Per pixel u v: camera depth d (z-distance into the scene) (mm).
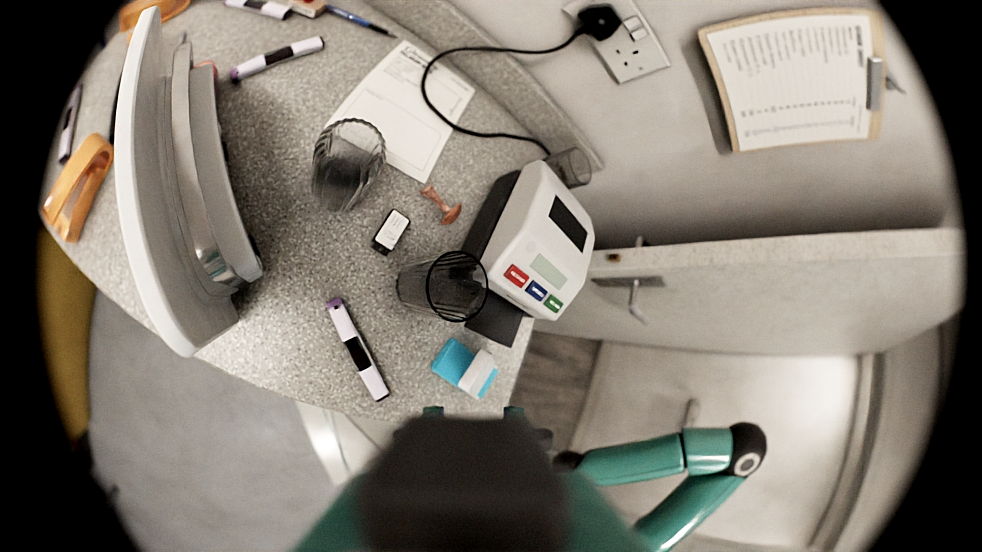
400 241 295
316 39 188
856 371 543
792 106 160
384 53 266
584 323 1013
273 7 130
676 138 355
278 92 183
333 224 243
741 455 193
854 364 579
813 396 795
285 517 597
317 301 230
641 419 1778
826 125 134
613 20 201
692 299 449
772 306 339
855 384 514
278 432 720
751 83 179
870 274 114
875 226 158
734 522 743
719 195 416
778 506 562
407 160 297
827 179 209
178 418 389
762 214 388
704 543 435
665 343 978
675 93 281
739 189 373
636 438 1718
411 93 296
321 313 232
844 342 308
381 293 278
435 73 319
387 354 278
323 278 235
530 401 1732
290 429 761
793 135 193
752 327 477
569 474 56
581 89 347
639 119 356
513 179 344
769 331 460
